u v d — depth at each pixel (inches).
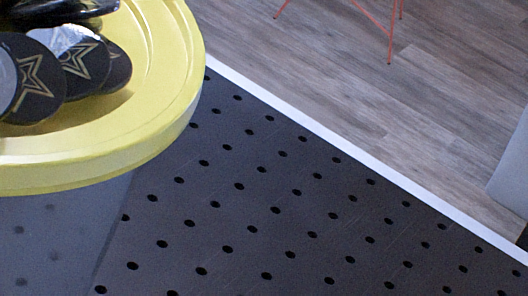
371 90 131.56
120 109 24.10
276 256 44.99
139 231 43.57
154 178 46.61
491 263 49.31
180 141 49.36
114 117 23.78
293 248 45.75
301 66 130.93
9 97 21.77
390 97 131.64
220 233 45.05
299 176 50.07
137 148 22.90
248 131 51.95
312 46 135.80
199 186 47.14
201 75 25.71
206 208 46.08
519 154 116.01
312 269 45.04
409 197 51.50
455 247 49.43
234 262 43.87
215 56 126.53
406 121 128.25
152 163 47.40
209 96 53.10
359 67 135.24
